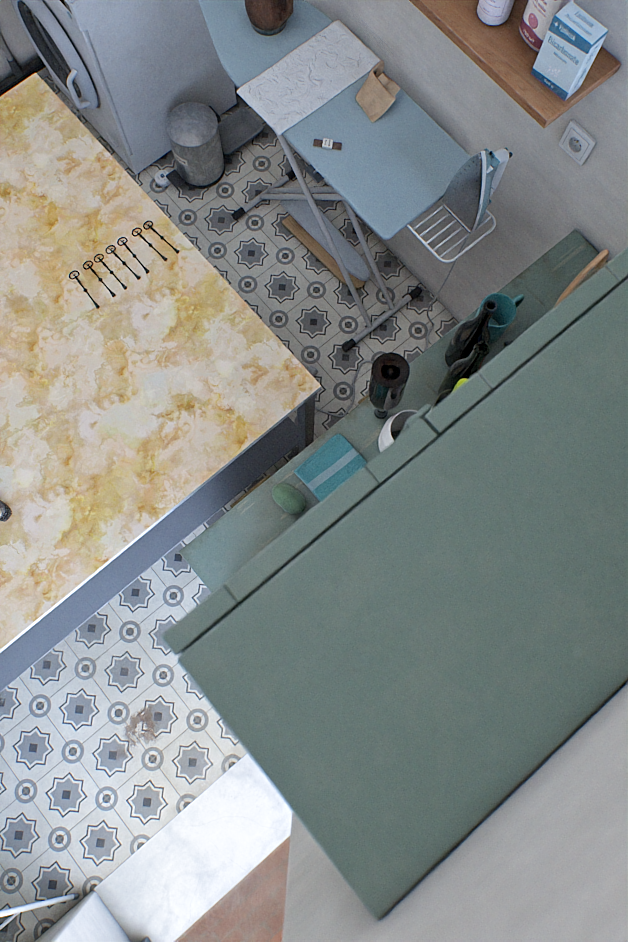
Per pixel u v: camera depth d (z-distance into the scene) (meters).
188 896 2.312
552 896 0.367
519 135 1.815
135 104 2.594
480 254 2.329
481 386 0.582
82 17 2.166
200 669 0.529
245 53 2.011
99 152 1.987
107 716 2.438
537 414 0.576
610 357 0.587
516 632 0.536
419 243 2.612
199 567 1.660
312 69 1.996
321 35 2.020
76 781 2.391
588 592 0.543
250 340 1.861
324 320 2.775
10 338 1.859
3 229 1.931
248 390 1.829
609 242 1.808
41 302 1.883
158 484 1.772
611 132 1.574
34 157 1.982
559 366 0.585
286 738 0.519
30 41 2.637
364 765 0.515
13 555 1.731
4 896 2.311
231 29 2.029
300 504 1.647
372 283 2.811
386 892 0.496
